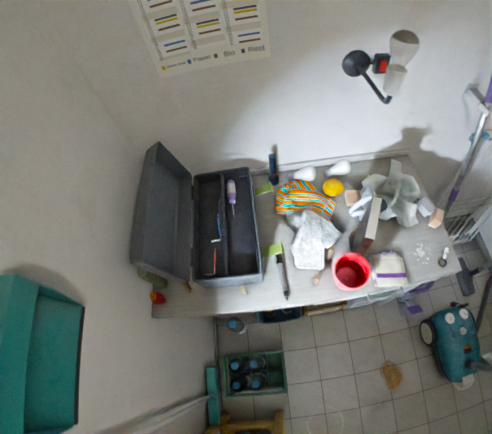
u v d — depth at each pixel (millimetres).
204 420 1024
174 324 969
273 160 872
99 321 538
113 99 673
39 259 402
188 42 561
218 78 662
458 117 804
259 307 766
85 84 594
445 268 719
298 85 698
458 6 457
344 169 924
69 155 525
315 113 792
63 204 491
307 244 820
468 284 1378
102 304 565
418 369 1228
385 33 552
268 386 1253
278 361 1399
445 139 912
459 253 1527
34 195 411
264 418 1245
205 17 511
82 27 479
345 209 890
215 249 810
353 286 744
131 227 781
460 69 625
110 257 640
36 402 279
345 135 884
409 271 740
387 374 1255
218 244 824
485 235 1456
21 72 376
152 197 754
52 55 461
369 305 1487
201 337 1263
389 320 1415
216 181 955
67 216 499
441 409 1072
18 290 274
